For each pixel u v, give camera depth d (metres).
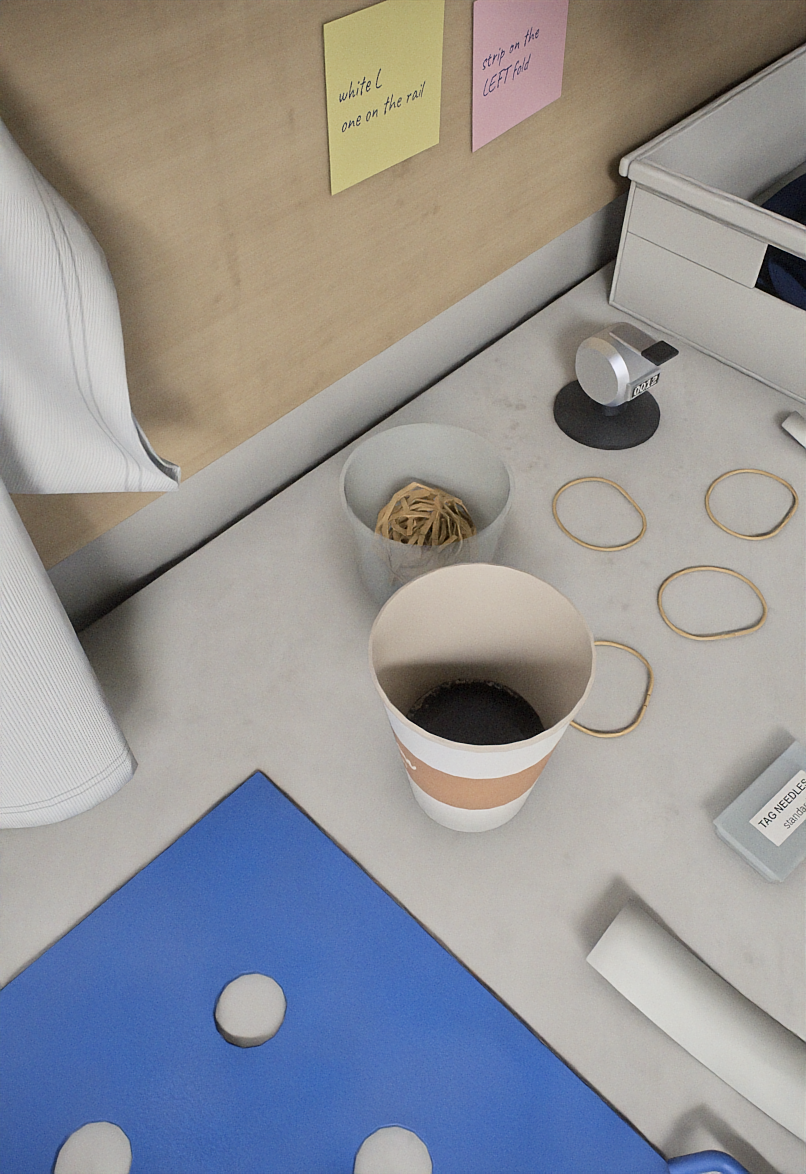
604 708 0.488
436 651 0.438
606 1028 0.396
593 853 0.442
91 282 0.272
